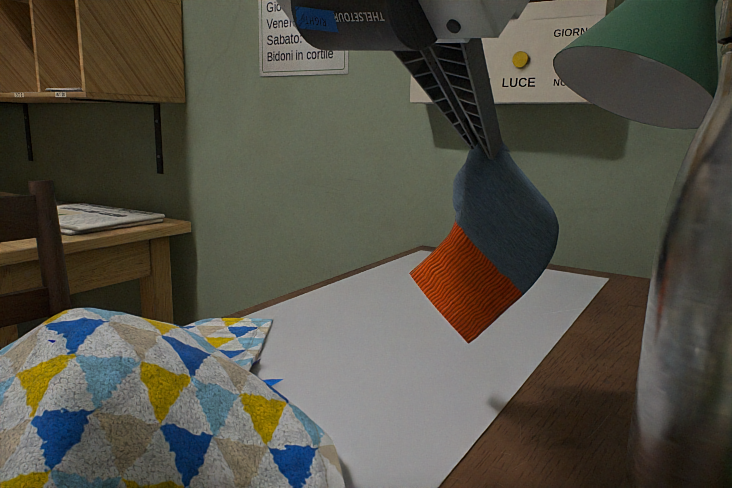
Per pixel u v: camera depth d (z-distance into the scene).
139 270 1.226
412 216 0.987
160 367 0.290
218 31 1.151
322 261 1.111
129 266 1.203
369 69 0.982
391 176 0.996
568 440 0.357
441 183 0.947
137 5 1.102
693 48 0.429
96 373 0.271
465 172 0.347
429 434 0.357
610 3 0.743
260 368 0.447
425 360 0.471
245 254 1.220
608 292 0.690
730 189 0.235
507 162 0.347
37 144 1.577
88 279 1.127
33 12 1.083
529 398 0.412
